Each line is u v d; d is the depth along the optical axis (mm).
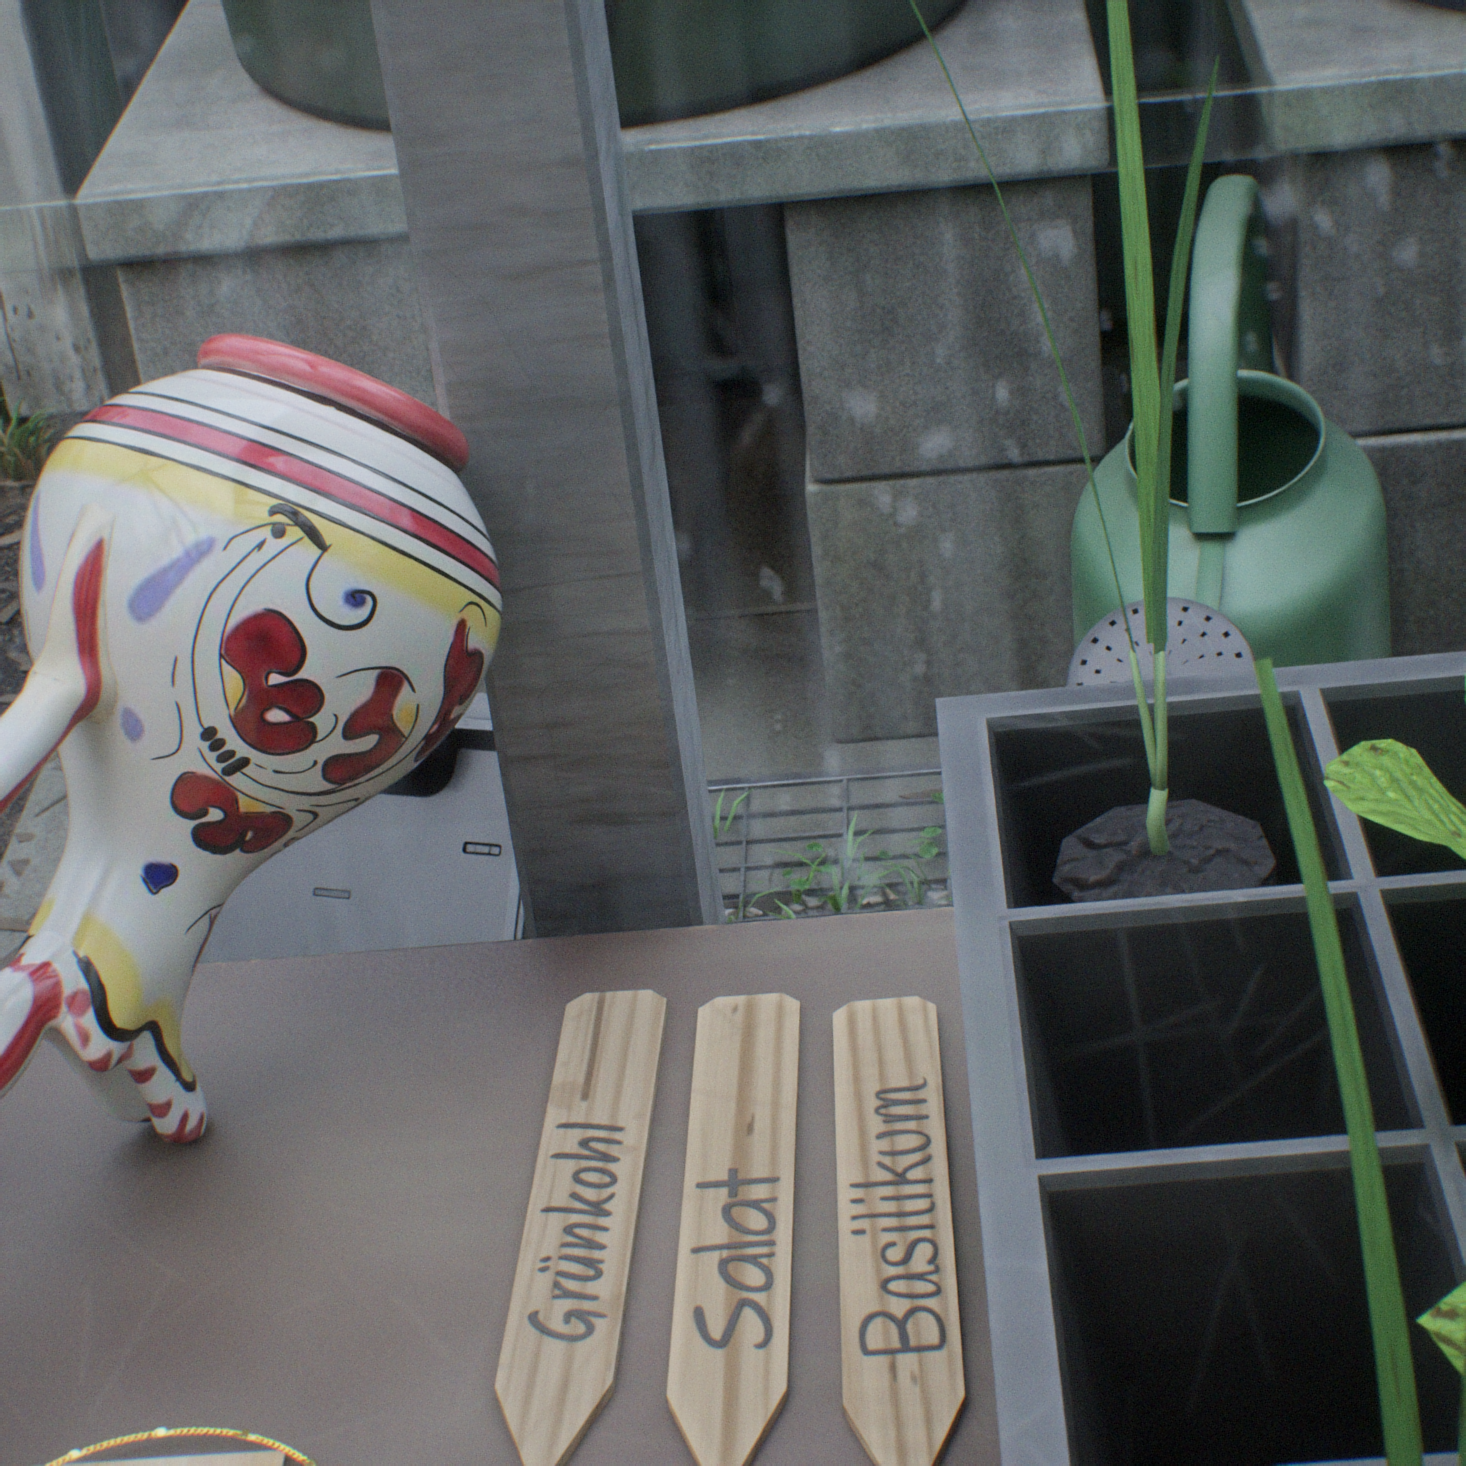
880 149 1971
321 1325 481
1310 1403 415
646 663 553
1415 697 502
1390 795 419
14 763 476
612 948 561
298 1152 519
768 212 2672
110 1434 465
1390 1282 257
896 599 2147
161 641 480
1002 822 482
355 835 1923
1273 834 511
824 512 2116
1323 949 253
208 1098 535
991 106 1960
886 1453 441
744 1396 454
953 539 2123
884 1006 533
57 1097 540
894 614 2152
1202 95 2611
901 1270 474
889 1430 445
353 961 566
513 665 553
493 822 1896
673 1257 486
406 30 498
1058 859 490
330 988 560
